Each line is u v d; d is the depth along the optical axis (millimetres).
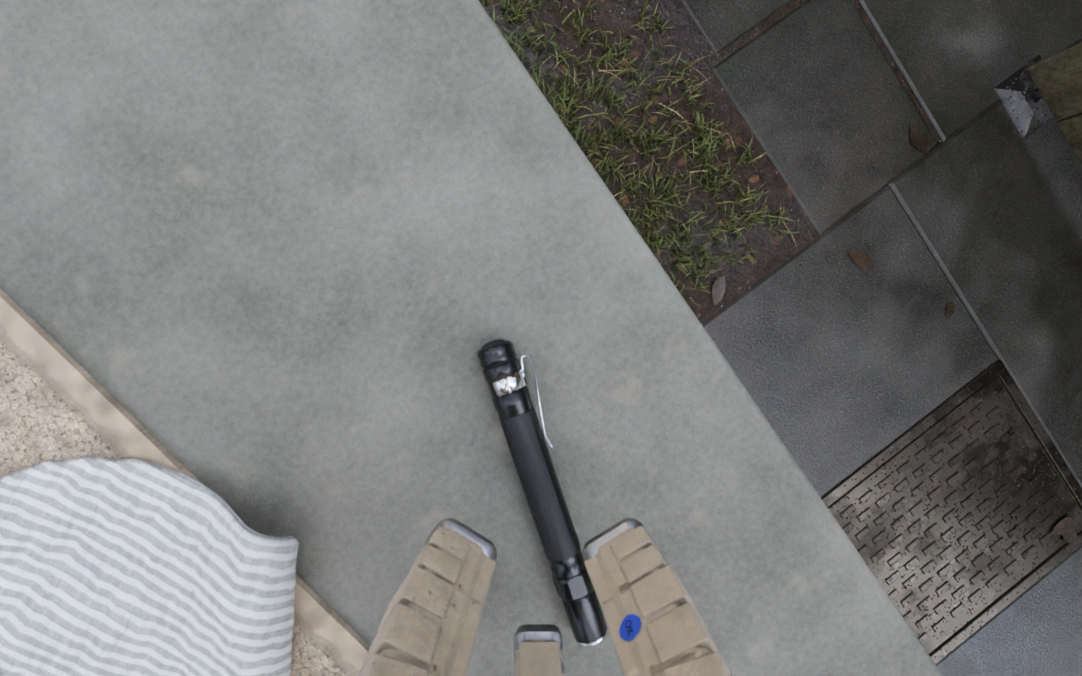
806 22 1046
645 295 219
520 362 210
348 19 203
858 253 1074
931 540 1123
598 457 220
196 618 188
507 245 213
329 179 205
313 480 210
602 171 1010
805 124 1055
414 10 205
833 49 1054
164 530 194
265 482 208
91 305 199
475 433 215
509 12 991
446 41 207
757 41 1038
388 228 208
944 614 1134
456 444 214
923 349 1100
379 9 204
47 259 197
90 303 199
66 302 198
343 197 206
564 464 219
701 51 1033
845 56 1057
